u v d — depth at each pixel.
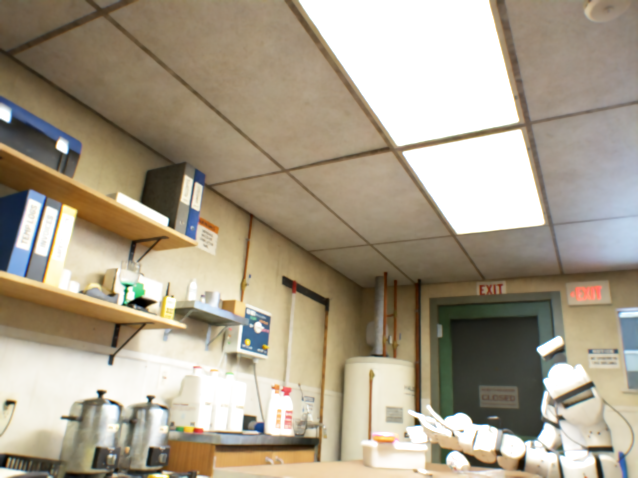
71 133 2.206
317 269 4.138
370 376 3.917
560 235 3.347
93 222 2.240
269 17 1.710
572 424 1.878
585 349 3.889
